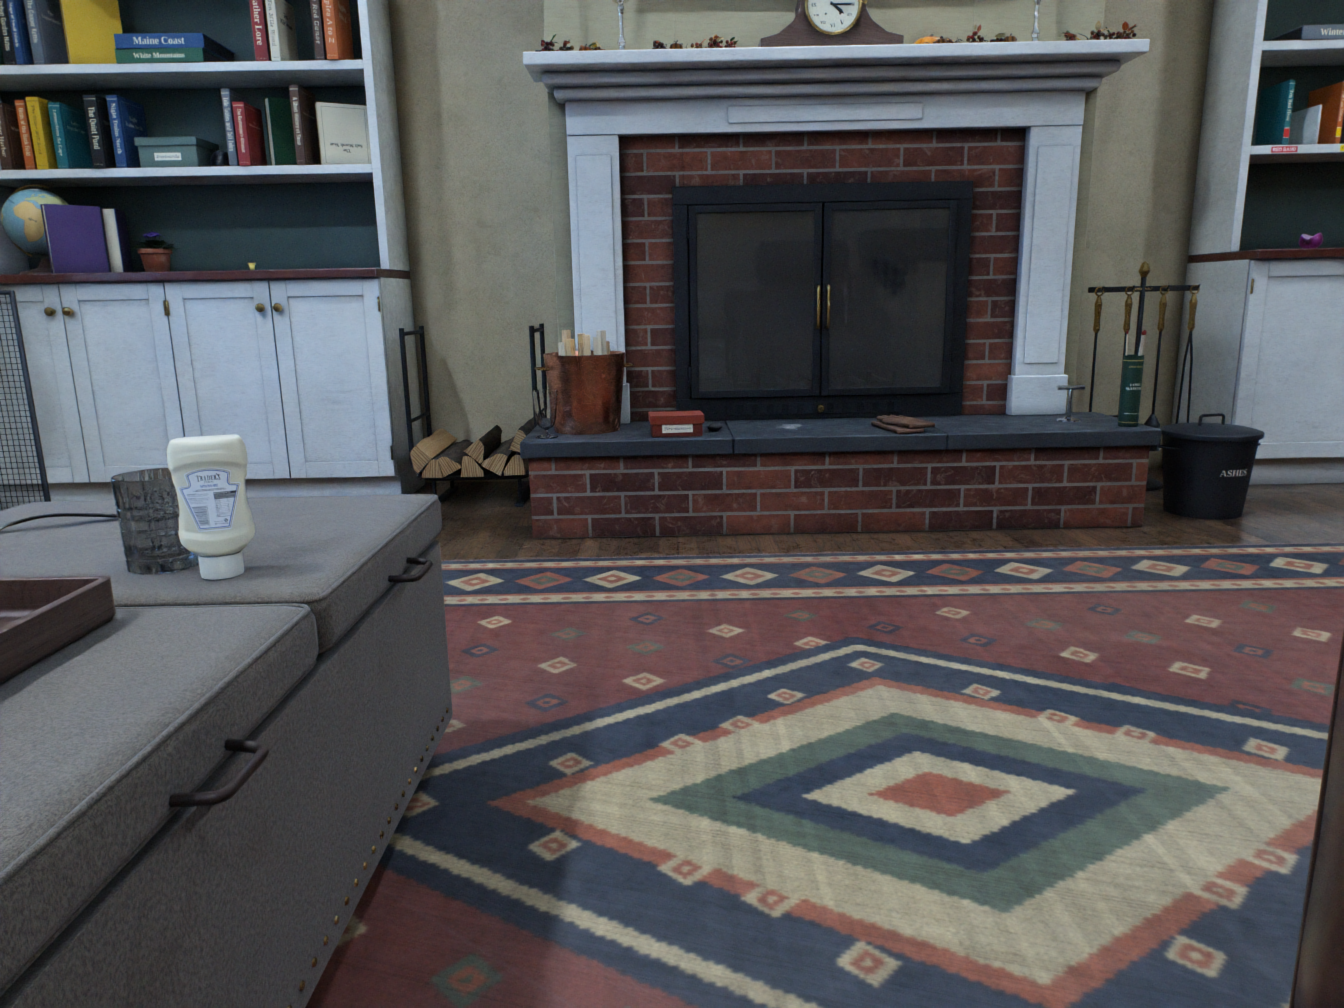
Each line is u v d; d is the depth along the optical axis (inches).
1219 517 112.00
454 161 134.21
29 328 123.82
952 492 108.27
